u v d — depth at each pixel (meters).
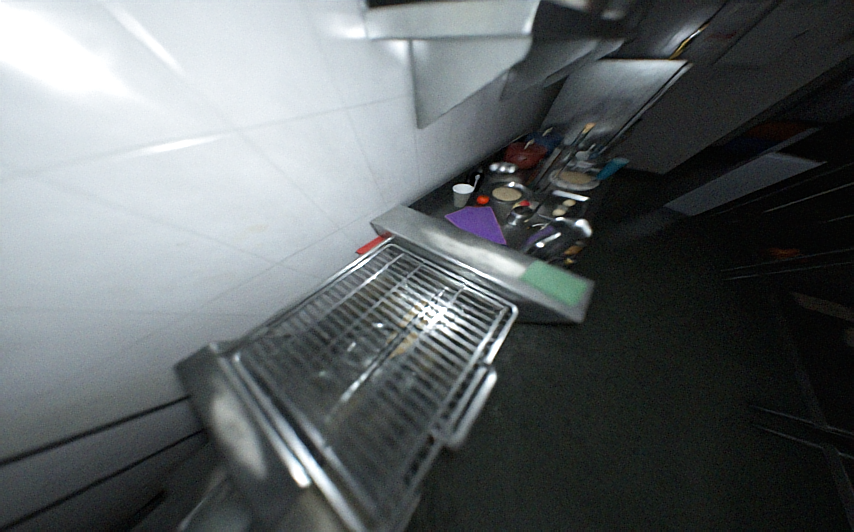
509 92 0.650
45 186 0.170
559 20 0.225
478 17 0.199
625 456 0.801
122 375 0.326
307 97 0.268
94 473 0.416
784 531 0.676
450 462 0.792
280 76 0.235
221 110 0.217
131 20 0.152
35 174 0.163
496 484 0.752
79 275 0.218
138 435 0.440
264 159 0.278
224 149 0.240
